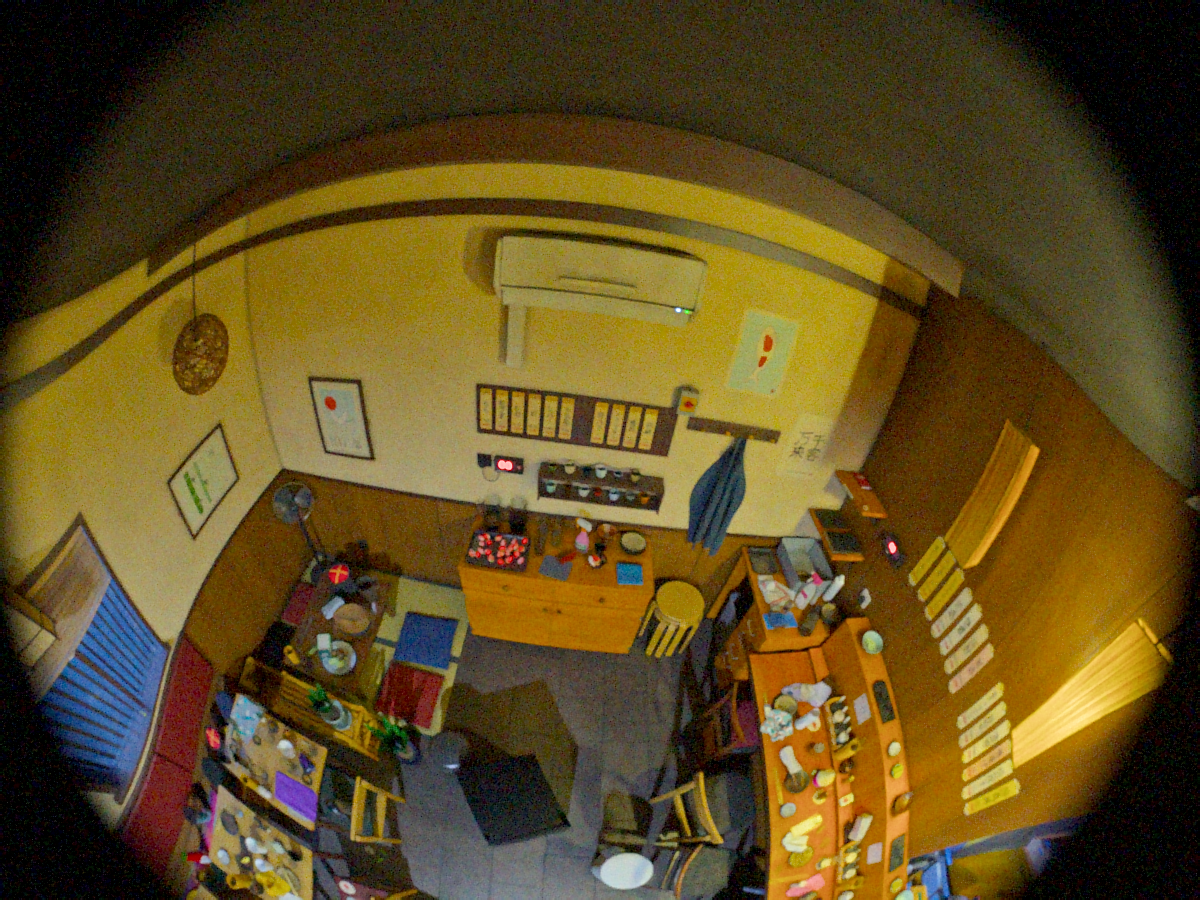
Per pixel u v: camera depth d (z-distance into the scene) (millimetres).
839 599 2197
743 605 2798
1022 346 811
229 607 1672
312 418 2152
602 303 1605
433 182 1409
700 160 648
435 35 172
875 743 1208
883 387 1880
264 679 1819
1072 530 445
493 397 2035
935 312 1474
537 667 2549
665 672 2622
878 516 1885
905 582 1612
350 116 400
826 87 200
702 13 130
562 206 1483
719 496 2232
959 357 1319
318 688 1412
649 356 1894
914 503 1659
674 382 1965
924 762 872
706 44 200
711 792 1528
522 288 1528
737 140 593
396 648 2407
